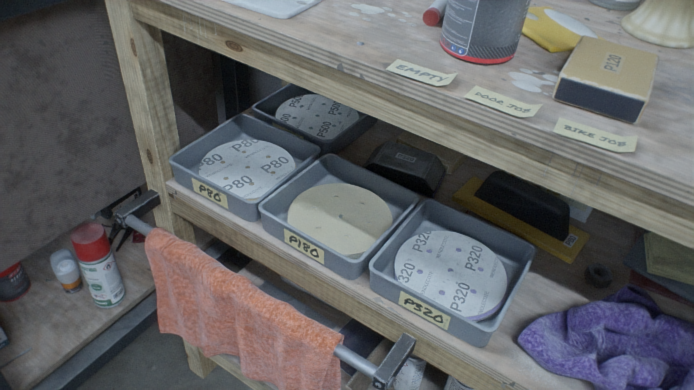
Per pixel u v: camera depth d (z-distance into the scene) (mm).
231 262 1472
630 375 580
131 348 1251
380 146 902
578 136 409
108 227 1322
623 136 418
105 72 866
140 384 1185
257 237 764
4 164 785
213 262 750
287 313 694
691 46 556
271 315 699
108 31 840
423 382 1046
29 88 770
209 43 607
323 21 542
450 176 894
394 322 690
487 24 466
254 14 543
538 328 630
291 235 724
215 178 823
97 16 813
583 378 587
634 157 397
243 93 1123
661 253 744
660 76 503
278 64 564
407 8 584
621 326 628
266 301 707
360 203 802
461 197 838
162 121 776
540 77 484
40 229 884
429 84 459
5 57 724
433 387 1040
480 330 613
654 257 738
